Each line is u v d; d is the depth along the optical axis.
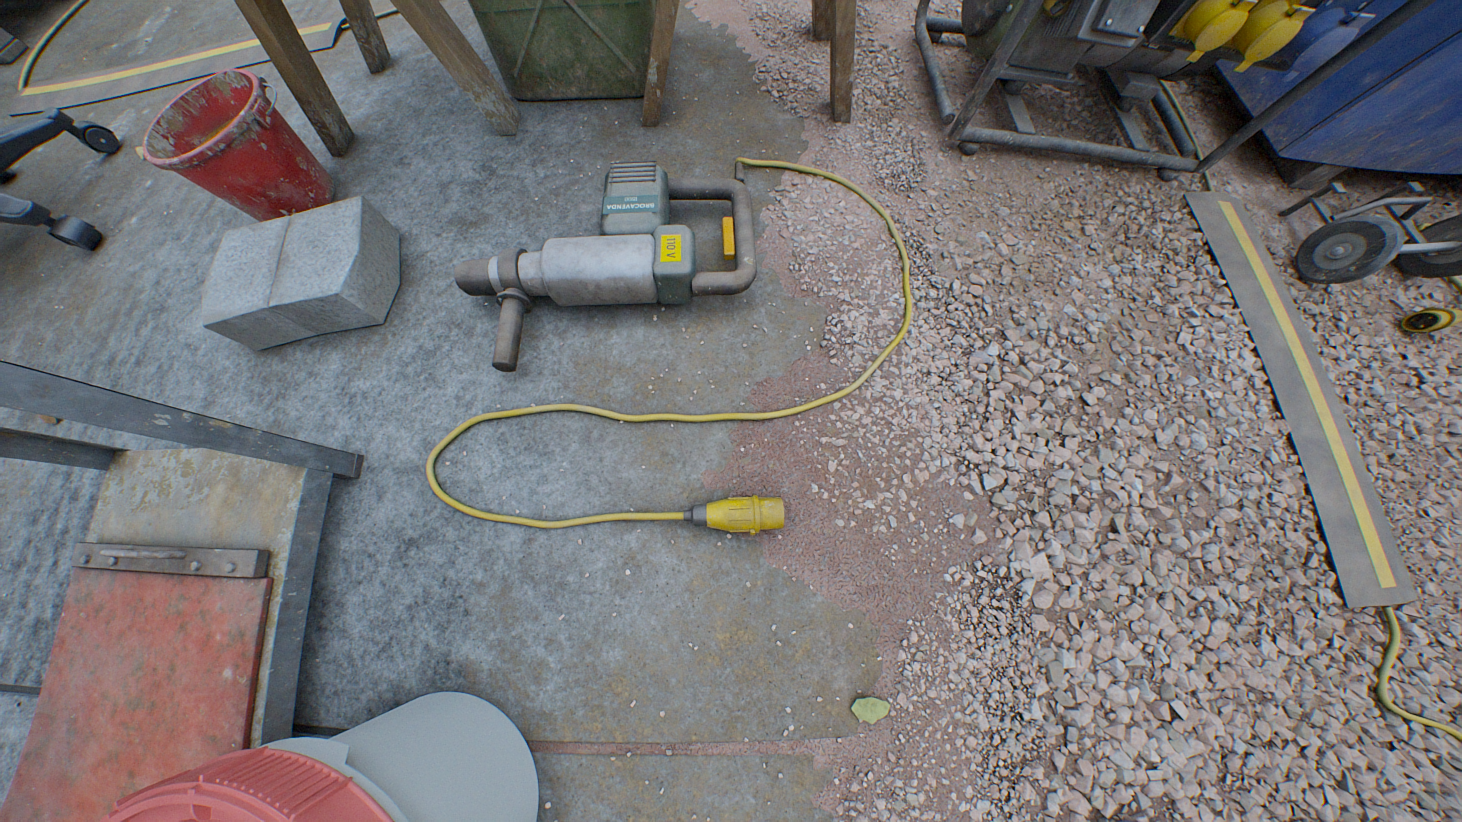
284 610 0.406
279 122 0.538
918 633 0.460
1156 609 0.461
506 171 0.670
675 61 0.748
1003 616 0.461
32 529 0.501
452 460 0.527
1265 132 0.615
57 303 0.625
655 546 0.494
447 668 0.456
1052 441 0.525
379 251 0.566
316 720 0.438
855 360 0.556
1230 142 0.570
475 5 0.557
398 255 0.615
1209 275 0.610
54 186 0.724
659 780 0.424
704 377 0.556
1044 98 0.726
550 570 0.487
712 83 0.727
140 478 0.441
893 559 0.483
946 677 0.445
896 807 0.409
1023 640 0.455
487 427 0.539
